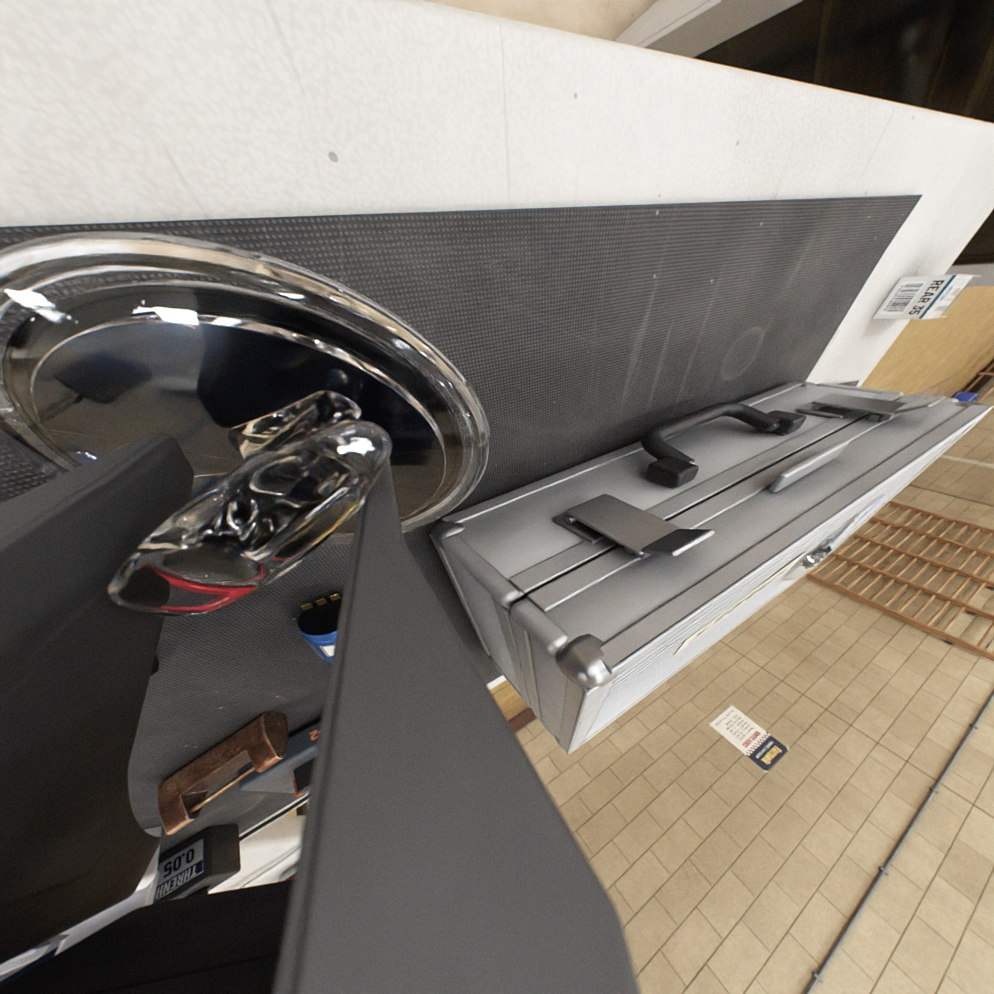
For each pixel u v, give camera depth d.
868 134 0.219
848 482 0.219
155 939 0.054
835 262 0.285
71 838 0.053
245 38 0.089
